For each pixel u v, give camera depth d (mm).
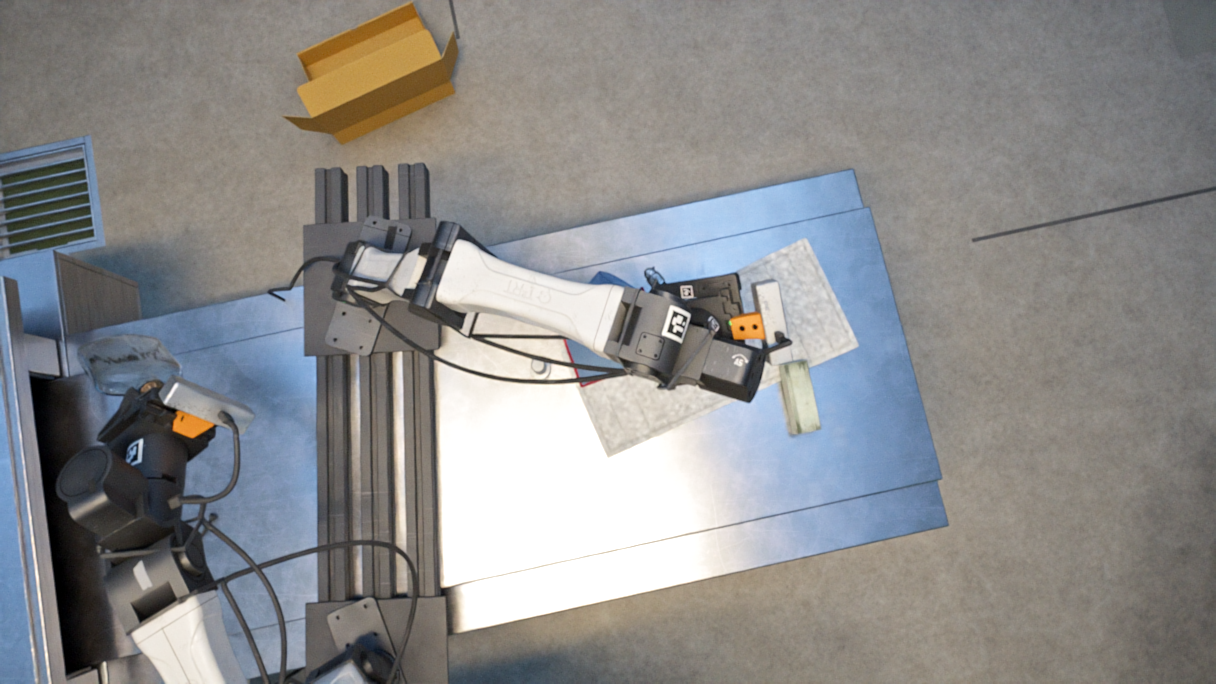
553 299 861
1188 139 2263
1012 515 2133
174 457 916
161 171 2290
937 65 2301
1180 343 2187
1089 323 2198
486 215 2261
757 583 2119
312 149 2293
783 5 2332
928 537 2129
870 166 2265
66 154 2329
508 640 2108
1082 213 2239
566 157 2280
